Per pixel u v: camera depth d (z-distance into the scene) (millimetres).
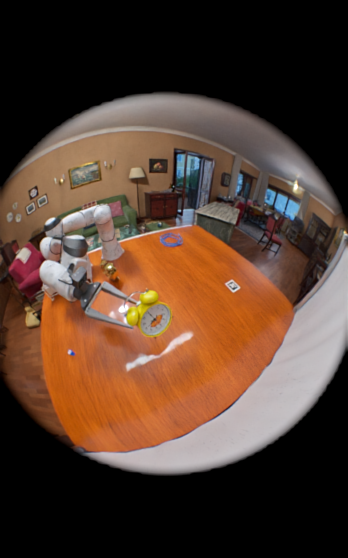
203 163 2804
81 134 744
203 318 568
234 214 1608
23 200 1033
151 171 2462
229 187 3712
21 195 885
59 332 462
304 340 243
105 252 803
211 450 80
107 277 730
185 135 1742
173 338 503
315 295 367
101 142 1259
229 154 2513
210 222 1497
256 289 692
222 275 765
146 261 834
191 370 410
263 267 2140
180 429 233
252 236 3156
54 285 268
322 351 101
